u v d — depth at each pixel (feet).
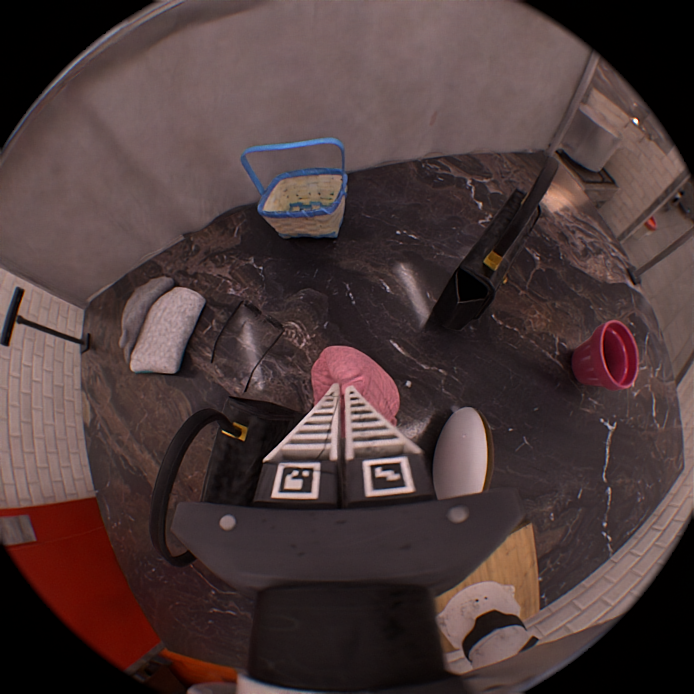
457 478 1.002
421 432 1.481
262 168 1.810
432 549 0.191
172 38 0.524
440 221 1.834
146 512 1.508
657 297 3.605
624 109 1.546
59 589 0.884
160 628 1.143
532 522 1.203
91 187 1.154
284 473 0.322
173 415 1.689
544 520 1.187
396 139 1.837
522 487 1.289
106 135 0.881
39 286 1.461
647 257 3.911
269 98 1.238
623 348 1.111
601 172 3.102
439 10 0.623
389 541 0.206
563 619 0.893
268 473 0.323
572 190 1.815
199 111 1.111
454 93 1.378
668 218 4.063
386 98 1.418
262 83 1.104
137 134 1.023
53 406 2.610
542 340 1.511
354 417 0.446
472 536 0.195
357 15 0.697
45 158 0.668
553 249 1.669
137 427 1.701
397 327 1.661
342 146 1.227
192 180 1.652
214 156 1.527
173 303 1.712
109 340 1.966
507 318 1.584
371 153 1.924
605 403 1.309
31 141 0.467
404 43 0.925
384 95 1.388
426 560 0.181
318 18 0.698
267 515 0.241
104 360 1.918
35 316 2.514
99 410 1.793
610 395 1.314
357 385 0.574
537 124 1.634
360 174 2.056
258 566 0.184
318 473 0.321
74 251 1.515
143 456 1.633
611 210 3.659
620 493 1.074
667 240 3.883
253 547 0.203
